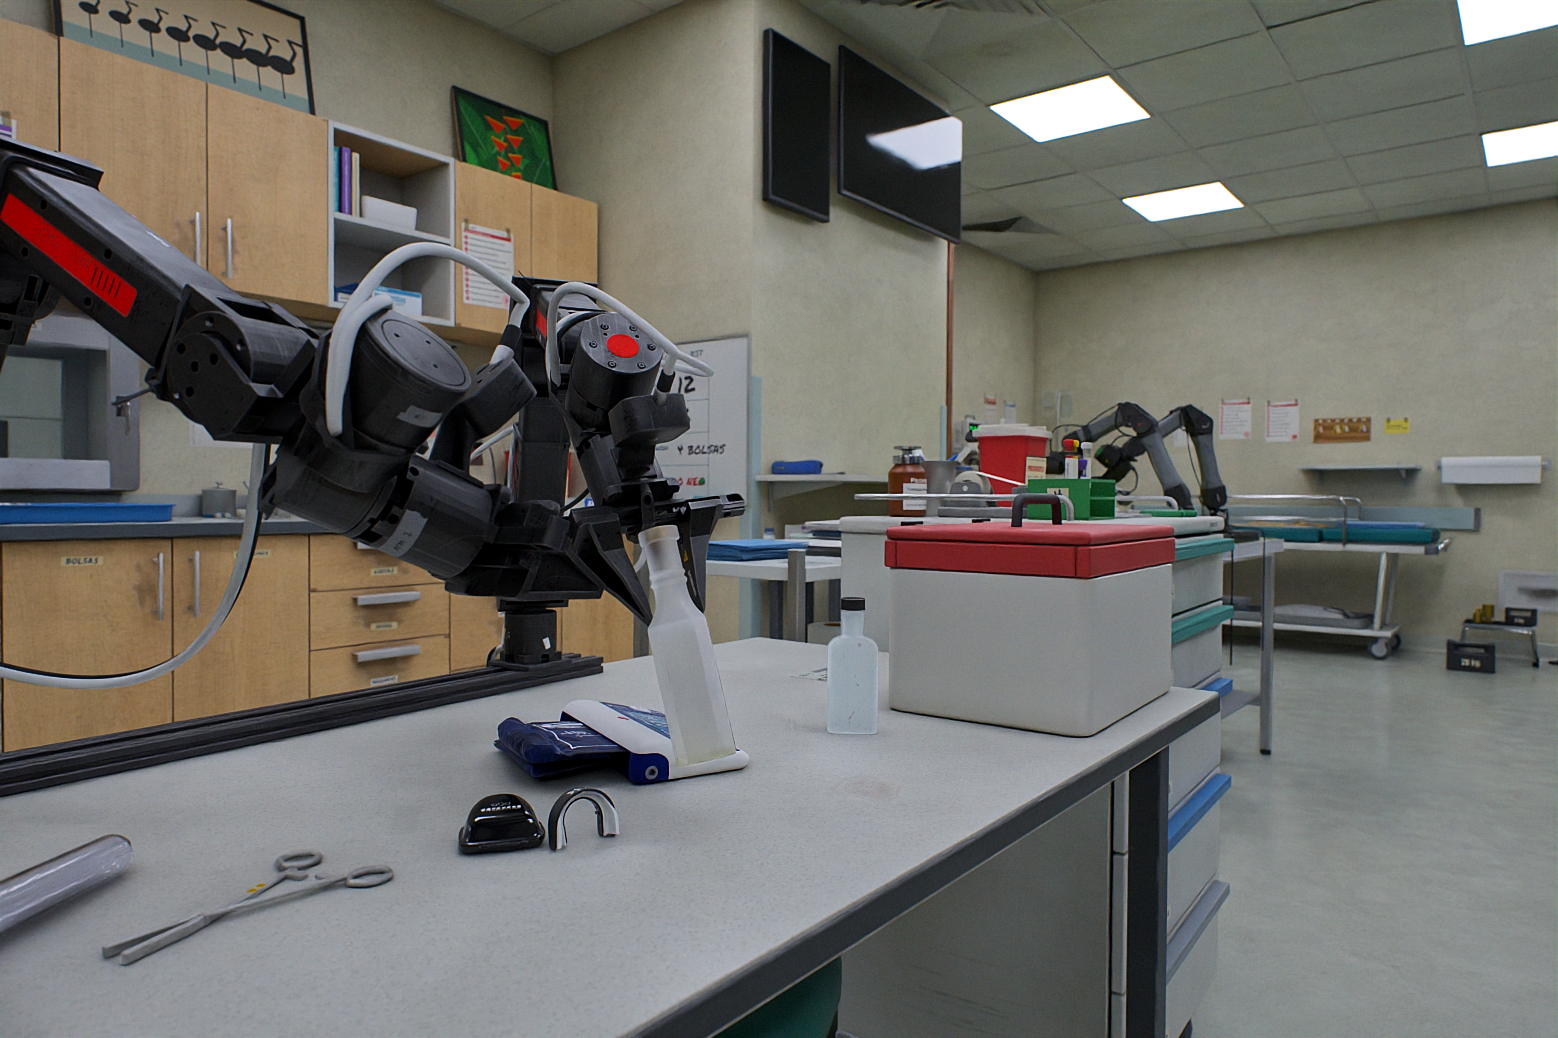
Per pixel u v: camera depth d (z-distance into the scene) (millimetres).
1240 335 7099
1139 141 5105
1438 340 6371
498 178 3570
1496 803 3181
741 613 3537
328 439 479
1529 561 6096
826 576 1642
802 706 1058
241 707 2649
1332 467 6456
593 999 440
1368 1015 1868
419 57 3668
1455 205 6182
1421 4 3679
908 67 4246
